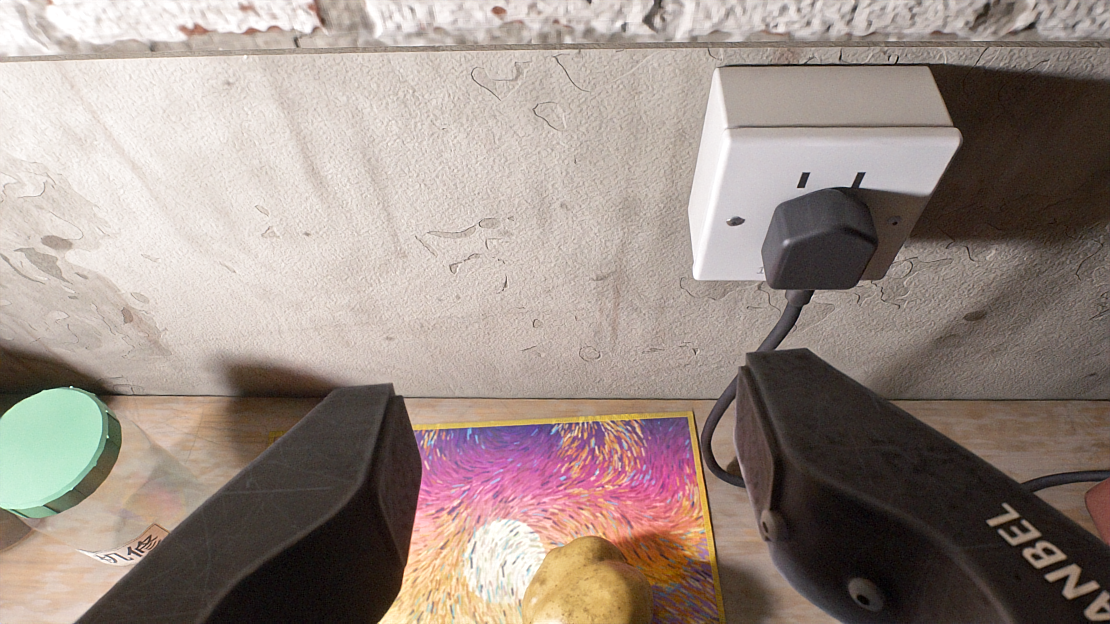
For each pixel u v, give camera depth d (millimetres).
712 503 485
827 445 81
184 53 290
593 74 292
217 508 83
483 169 339
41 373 525
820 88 276
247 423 529
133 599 73
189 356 497
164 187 354
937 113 266
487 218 369
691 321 445
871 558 78
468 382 520
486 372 506
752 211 291
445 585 459
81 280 423
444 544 474
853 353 473
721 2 268
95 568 473
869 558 78
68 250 399
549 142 324
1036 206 351
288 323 458
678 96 301
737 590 453
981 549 67
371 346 480
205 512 82
